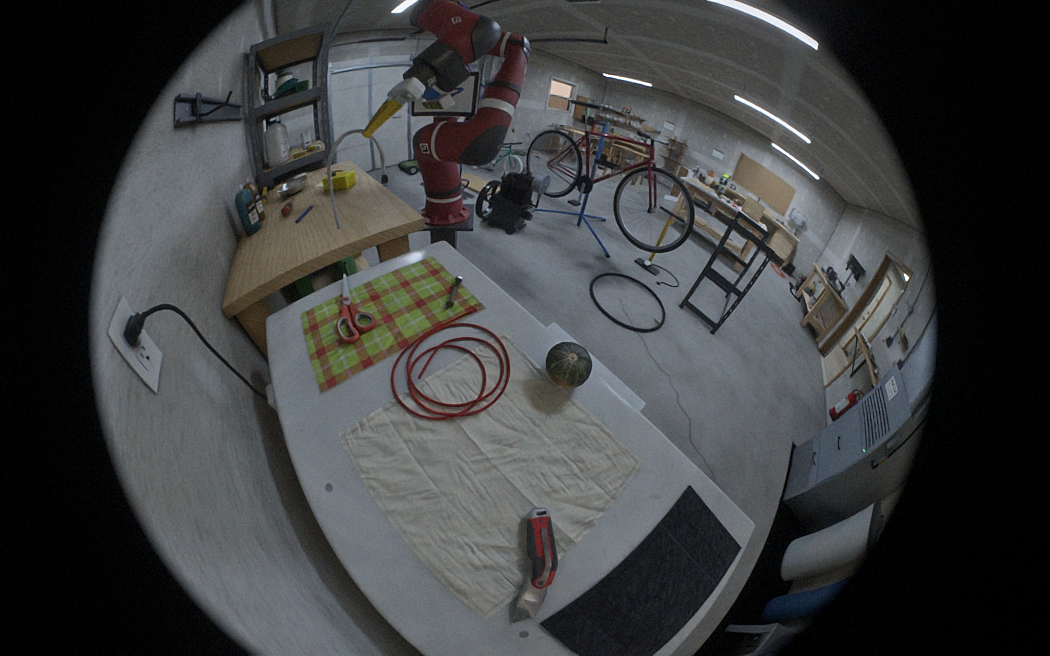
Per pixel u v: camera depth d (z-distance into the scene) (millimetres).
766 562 551
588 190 1983
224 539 82
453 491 283
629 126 5504
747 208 2448
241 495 173
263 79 661
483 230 2378
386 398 355
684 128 4412
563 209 2996
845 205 1794
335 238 536
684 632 117
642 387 1425
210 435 173
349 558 191
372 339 419
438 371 399
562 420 369
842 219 1981
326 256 501
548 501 287
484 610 177
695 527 250
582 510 281
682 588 180
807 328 2384
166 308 99
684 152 4811
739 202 2764
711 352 1698
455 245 1039
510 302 523
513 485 297
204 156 219
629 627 149
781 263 4033
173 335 148
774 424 1270
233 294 372
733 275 2755
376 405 344
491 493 288
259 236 534
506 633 154
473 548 236
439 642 132
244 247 493
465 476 299
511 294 1815
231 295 369
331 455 279
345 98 2357
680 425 1267
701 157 4535
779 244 3595
